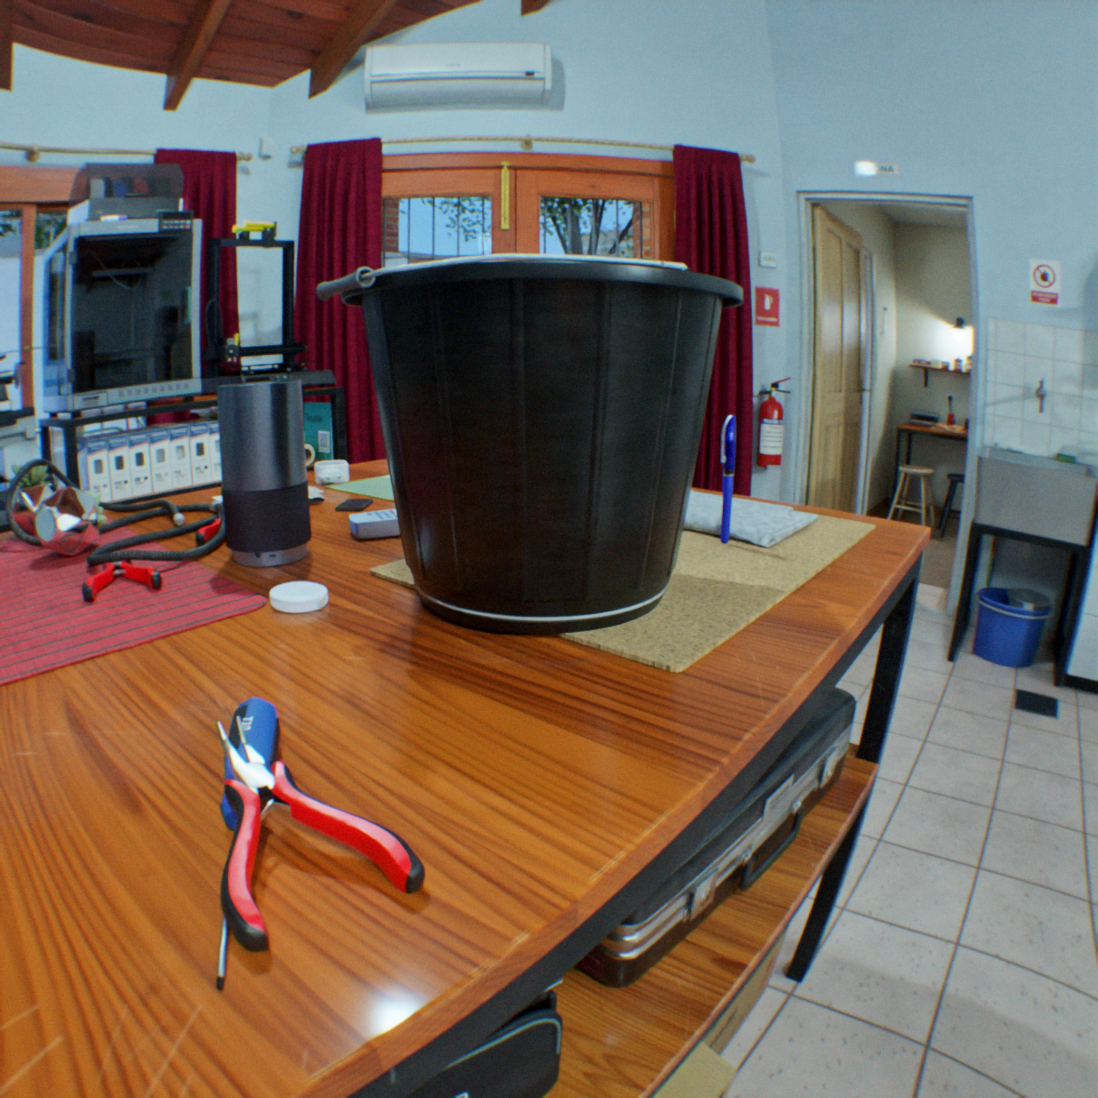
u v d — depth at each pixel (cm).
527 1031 40.6
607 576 51.8
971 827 149.2
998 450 257.5
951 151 239.6
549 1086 45.1
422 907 26.0
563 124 290.2
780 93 286.5
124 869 25.8
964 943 111.0
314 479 123.5
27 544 80.3
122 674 45.4
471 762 37.0
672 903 59.3
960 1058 86.4
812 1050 93.8
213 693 43.7
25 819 27.6
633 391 46.7
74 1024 17.2
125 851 27.1
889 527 88.9
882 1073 86.2
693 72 284.3
